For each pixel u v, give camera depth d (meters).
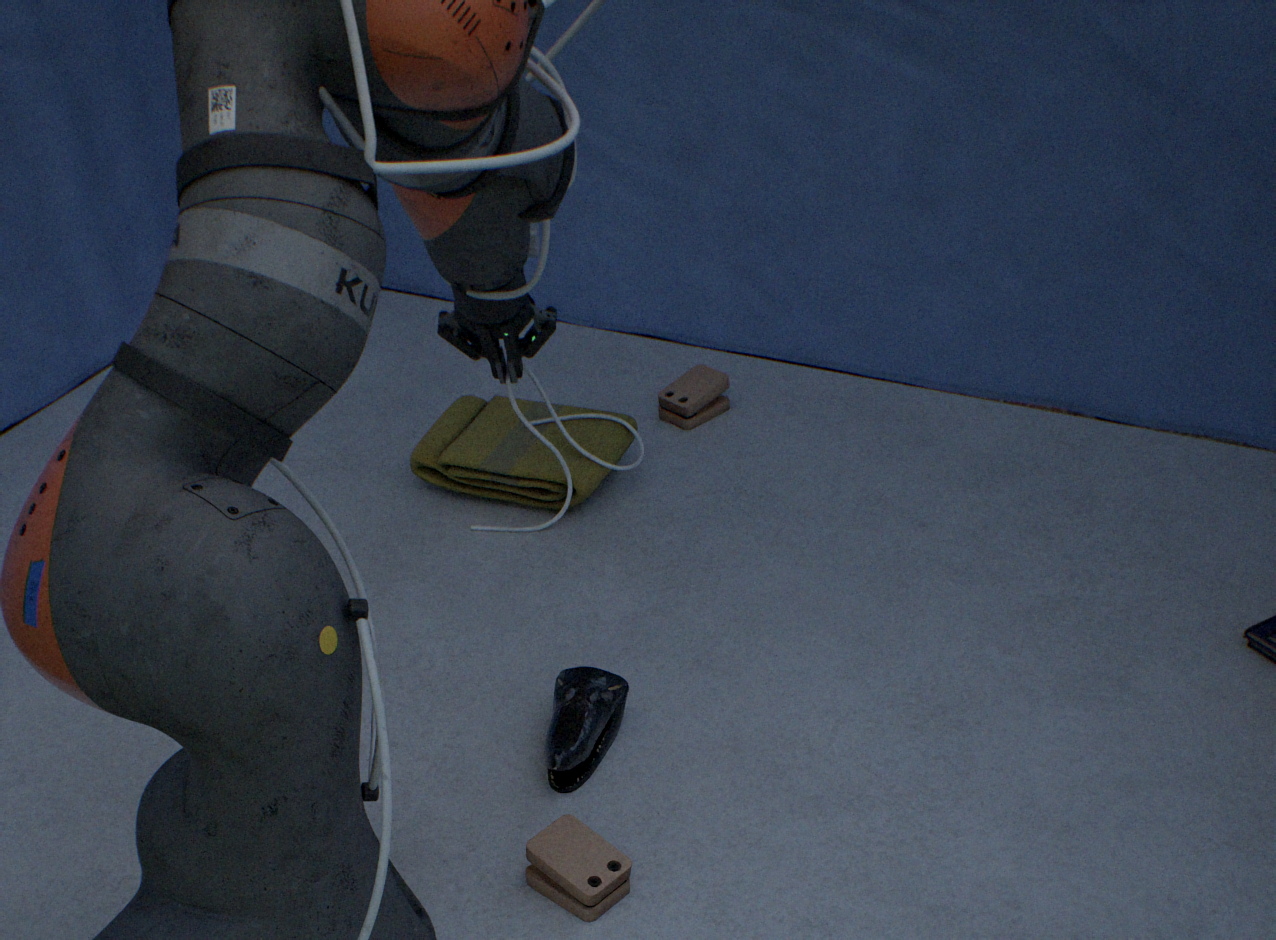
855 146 1.790
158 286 0.980
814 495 1.760
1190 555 1.627
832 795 1.383
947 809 1.361
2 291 1.931
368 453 1.895
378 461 1.879
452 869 1.343
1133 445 1.799
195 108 0.964
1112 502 1.712
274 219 0.945
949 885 1.292
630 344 2.072
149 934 1.091
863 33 1.706
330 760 1.039
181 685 0.952
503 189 1.355
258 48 0.958
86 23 1.925
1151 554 1.632
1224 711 1.436
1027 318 1.819
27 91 1.879
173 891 1.103
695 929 1.272
